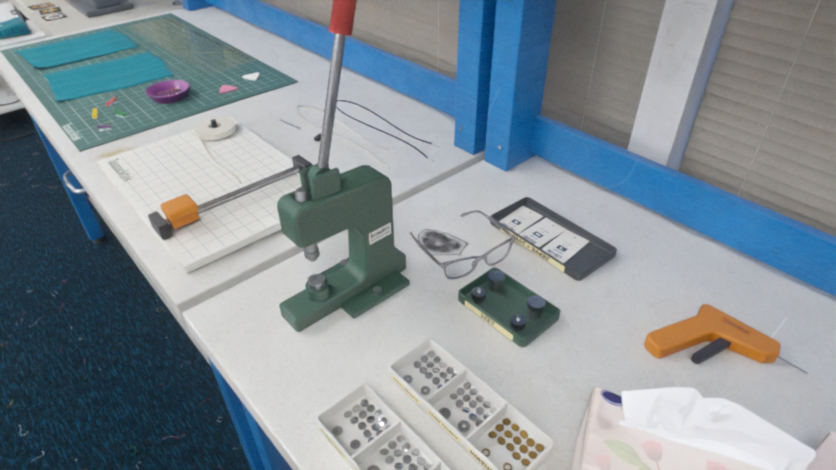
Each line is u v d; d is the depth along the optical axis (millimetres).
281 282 850
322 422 647
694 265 874
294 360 729
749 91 878
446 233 945
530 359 728
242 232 918
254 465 1183
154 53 1652
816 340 748
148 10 2097
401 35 1473
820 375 702
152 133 1246
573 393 685
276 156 1118
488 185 1063
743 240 857
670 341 722
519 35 932
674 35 892
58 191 2477
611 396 564
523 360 727
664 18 892
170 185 1035
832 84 789
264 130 1253
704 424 511
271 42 1728
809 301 808
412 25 1421
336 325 779
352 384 698
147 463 1437
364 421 653
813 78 804
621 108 1068
